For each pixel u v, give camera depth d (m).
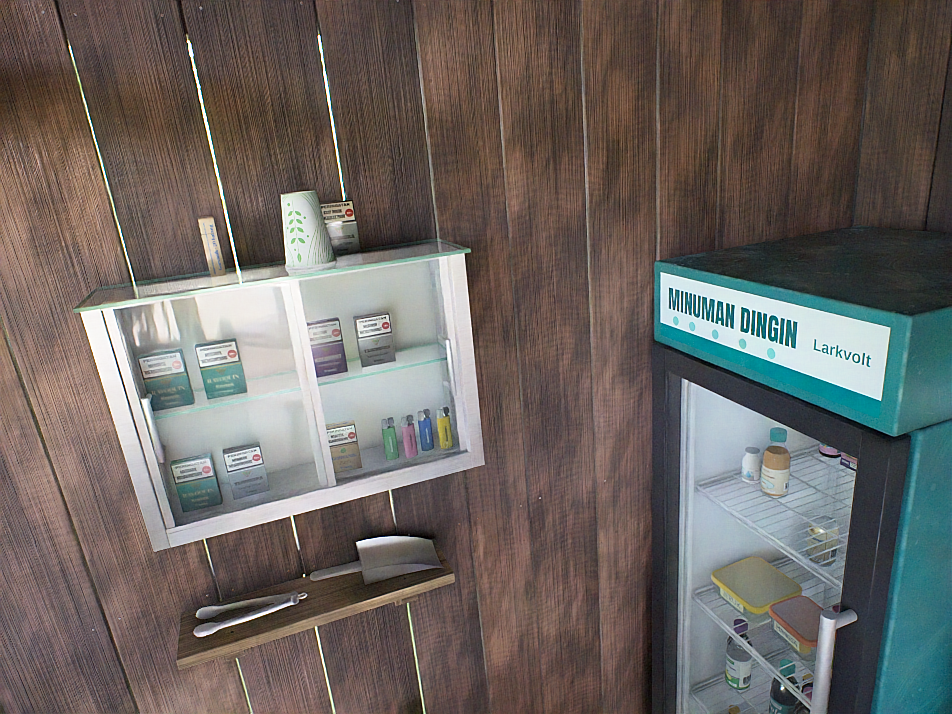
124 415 0.924
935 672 1.069
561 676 1.586
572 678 1.602
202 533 1.015
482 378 1.273
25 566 1.068
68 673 1.145
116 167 0.955
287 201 0.948
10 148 0.904
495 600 1.443
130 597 1.146
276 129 1.017
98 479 1.070
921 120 1.311
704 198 1.339
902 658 1.020
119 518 1.100
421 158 1.109
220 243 1.035
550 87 1.156
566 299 1.291
